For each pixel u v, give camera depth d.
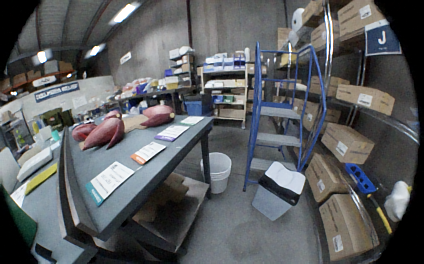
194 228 0.697
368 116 0.376
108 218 0.121
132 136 0.455
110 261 0.098
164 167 0.267
